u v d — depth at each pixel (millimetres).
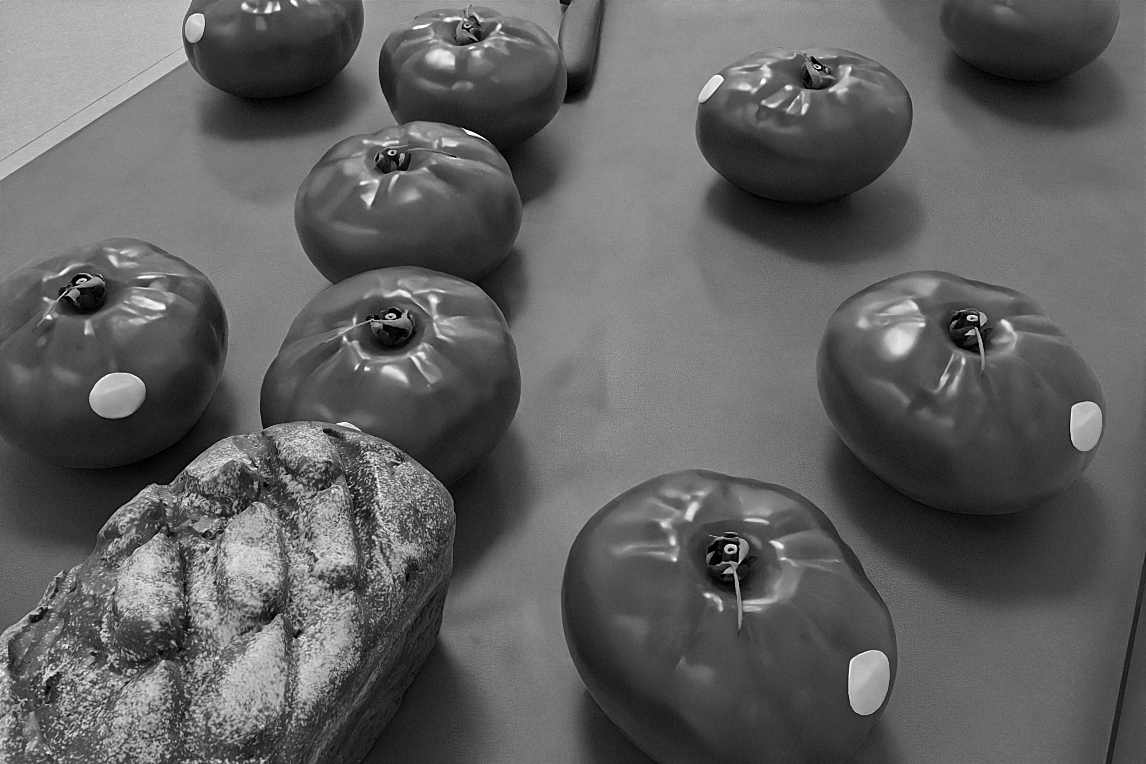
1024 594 398
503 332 424
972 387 385
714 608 318
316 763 296
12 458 454
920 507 428
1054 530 418
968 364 389
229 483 307
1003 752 355
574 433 459
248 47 607
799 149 520
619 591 327
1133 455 447
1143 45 688
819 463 445
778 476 440
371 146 500
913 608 395
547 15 731
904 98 540
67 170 607
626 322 508
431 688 375
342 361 397
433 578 333
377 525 317
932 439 385
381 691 336
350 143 505
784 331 502
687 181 590
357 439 340
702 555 337
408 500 325
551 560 412
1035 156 601
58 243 559
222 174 602
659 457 448
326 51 622
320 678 285
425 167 486
